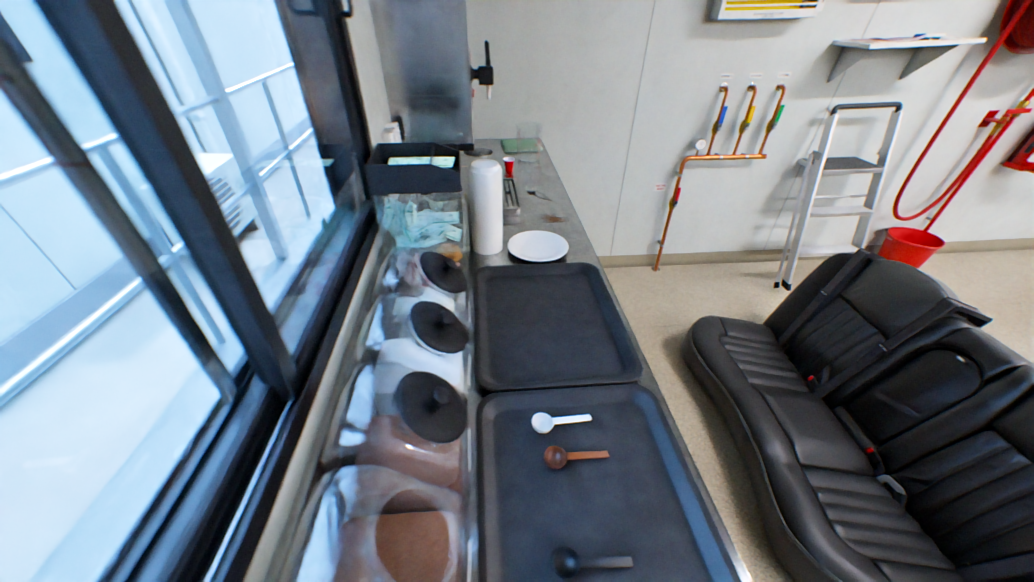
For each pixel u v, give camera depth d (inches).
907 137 98.32
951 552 55.23
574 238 52.91
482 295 42.12
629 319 95.39
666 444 28.41
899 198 103.14
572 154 92.85
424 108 45.79
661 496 25.95
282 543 18.22
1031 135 101.26
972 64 90.02
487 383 32.23
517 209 57.29
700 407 75.46
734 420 68.02
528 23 76.94
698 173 98.53
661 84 85.61
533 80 82.86
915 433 60.63
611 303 40.65
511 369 34.46
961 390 58.45
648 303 100.36
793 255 99.69
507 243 51.63
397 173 32.65
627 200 101.14
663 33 80.06
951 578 51.21
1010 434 52.61
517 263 47.92
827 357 75.56
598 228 105.19
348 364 26.85
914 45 77.57
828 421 68.36
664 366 83.60
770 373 77.22
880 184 94.61
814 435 64.88
